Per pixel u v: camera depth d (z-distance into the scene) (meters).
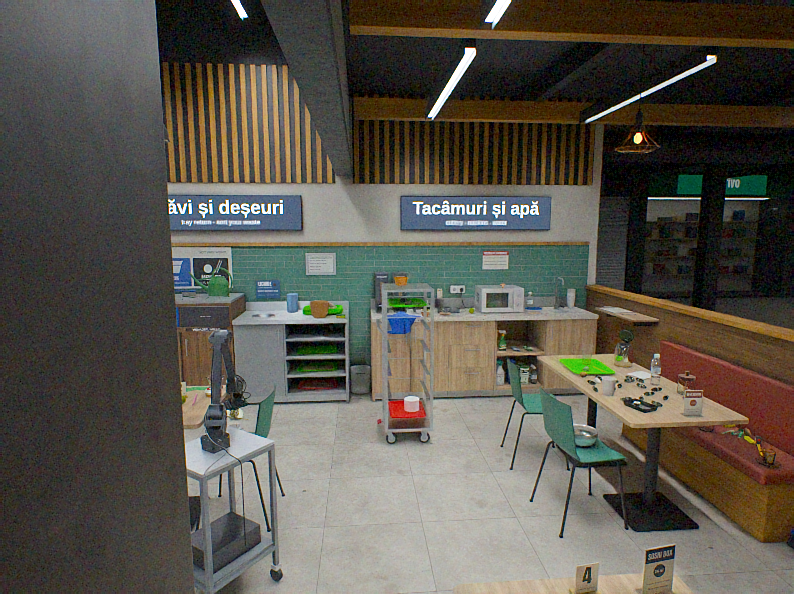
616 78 4.840
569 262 5.809
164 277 0.205
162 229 0.204
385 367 4.068
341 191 5.481
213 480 3.602
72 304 0.140
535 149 5.560
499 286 5.553
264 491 3.450
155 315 0.196
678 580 1.508
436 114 4.428
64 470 0.135
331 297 5.632
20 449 0.118
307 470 3.751
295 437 4.349
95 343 0.151
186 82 5.156
